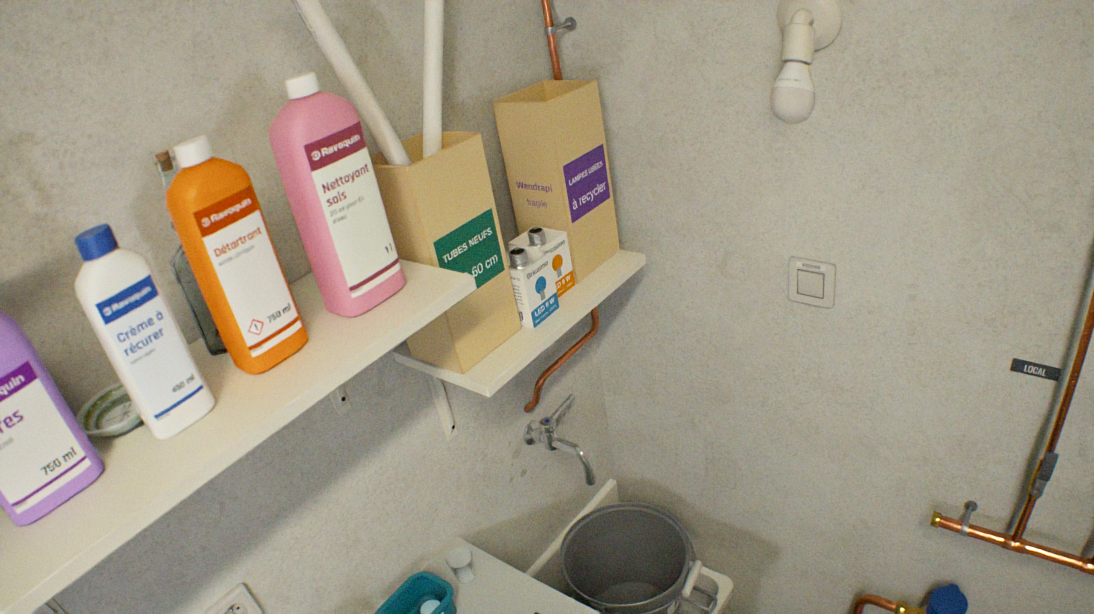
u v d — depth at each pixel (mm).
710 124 1033
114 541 492
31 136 564
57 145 587
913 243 913
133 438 601
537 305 996
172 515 772
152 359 557
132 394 559
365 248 713
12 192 561
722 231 1122
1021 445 938
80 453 531
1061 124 700
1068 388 789
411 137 903
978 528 994
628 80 1084
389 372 1020
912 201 884
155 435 584
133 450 583
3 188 553
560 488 1477
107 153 631
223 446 568
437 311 740
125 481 544
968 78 751
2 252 565
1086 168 703
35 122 564
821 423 1185
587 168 1053
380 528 1069
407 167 778
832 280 1023
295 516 929
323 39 677
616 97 1116
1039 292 818
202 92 700
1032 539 995
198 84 693
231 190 590
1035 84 699
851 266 999
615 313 1382
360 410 989
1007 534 965
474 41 1007
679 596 1269
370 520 1048
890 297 979
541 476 1407
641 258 1142
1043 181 748
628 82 1086
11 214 565
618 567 1551
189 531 795
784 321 1131
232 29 708
